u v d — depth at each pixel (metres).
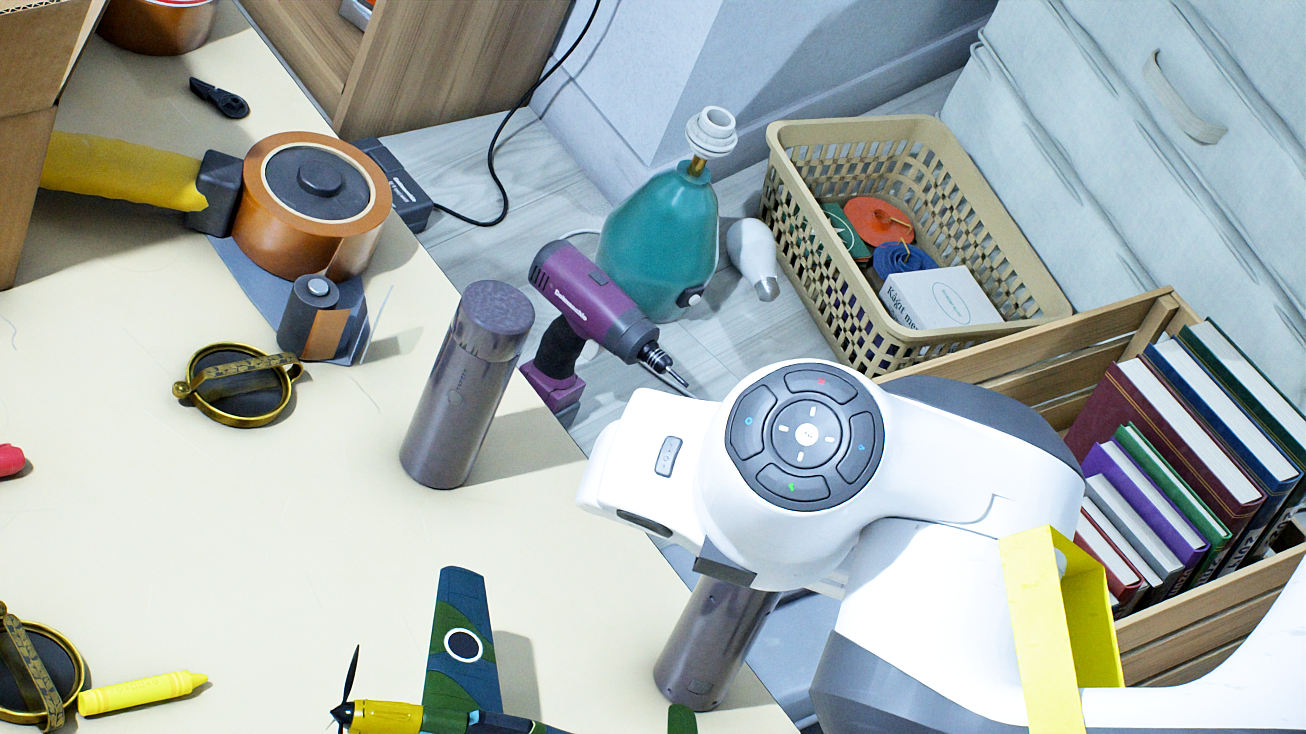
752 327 3.252
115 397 1.837
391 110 3.241
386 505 1.850
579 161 3.350
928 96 3.696
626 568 1.882
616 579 1.871
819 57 3.419
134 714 1.665
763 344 3.237
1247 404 3.027
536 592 1.840
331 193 1.961
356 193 1.975
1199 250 3.234
